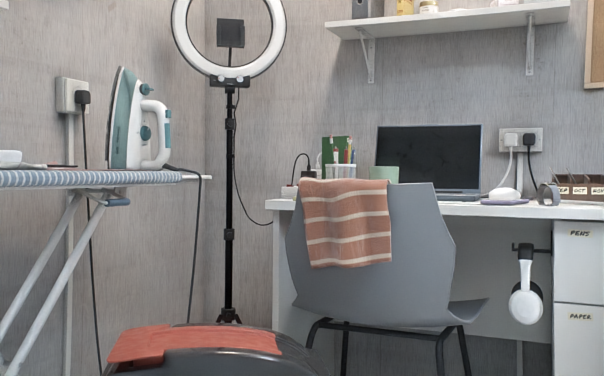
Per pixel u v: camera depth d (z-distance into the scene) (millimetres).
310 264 1610
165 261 2225
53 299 1300
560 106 2044
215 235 2459
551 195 1924
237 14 2415
